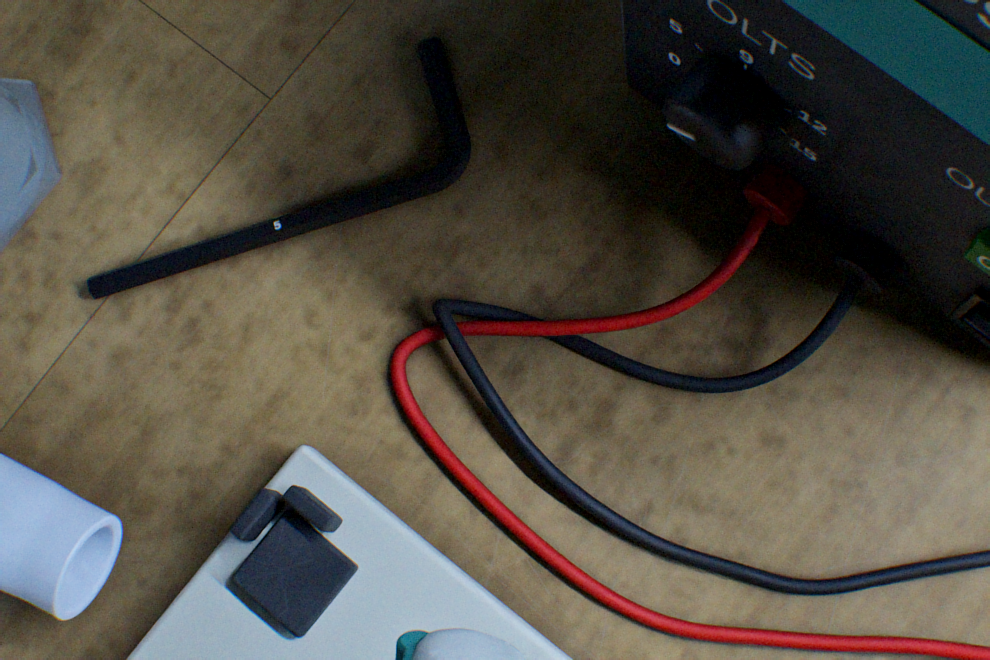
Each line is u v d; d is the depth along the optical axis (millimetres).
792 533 284
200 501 300
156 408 305
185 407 305
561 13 311
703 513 287
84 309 312
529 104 308
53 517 280
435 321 301
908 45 186
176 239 312
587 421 294
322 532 284
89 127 320
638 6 250
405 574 280
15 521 277
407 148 309
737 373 292
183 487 301
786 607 282
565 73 308
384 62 314
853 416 287
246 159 313
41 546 276
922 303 290
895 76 197
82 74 323
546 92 308
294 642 280
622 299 297
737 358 292
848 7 189
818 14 198
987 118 188
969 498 281
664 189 301
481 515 293
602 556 288
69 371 309
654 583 286
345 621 280
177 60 320
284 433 301
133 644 296
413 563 280
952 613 277
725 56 241
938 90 191
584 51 309
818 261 294
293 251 308
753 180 278
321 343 303
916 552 280
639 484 290
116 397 307
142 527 301
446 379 299
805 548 283
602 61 308
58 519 280
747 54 232
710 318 294
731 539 286
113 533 293
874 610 279
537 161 305
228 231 311
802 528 284
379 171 309
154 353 308
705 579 285
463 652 129
